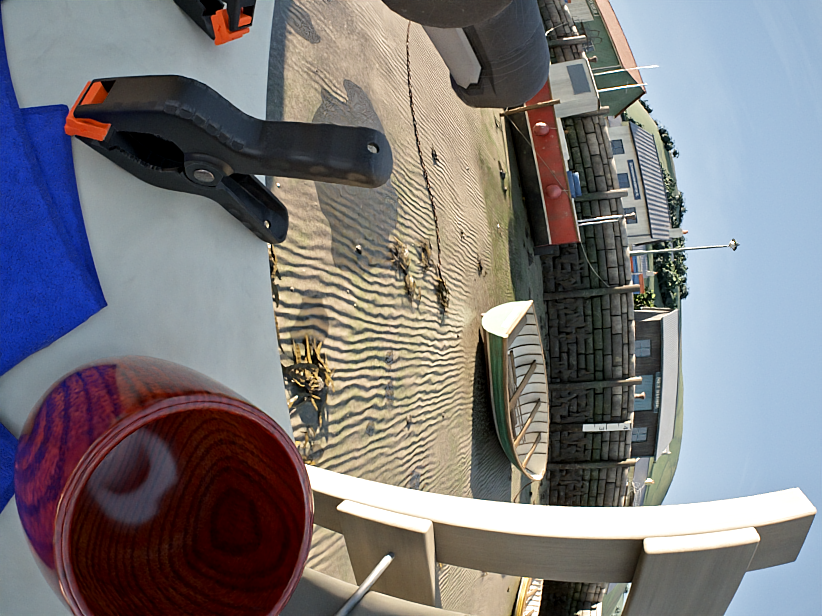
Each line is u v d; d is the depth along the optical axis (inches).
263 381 8.19
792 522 4.84
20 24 1.99
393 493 12.36
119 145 4.58
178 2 5.09
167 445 5.15
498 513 10.26
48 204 3.50
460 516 10.41
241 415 3.42
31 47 2.44
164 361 3.75
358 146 5.46
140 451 4.69
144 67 4.93
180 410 2.74
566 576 8.40
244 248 7.94
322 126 5.37
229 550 4.32
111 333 4.78
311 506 4.14
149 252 5.61
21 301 3.09
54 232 3.66
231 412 3.31
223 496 5.17
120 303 5.00
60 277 3.77
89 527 3.19
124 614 2.12
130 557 3.47
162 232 5.88
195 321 6.57
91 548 2.93
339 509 11.48
